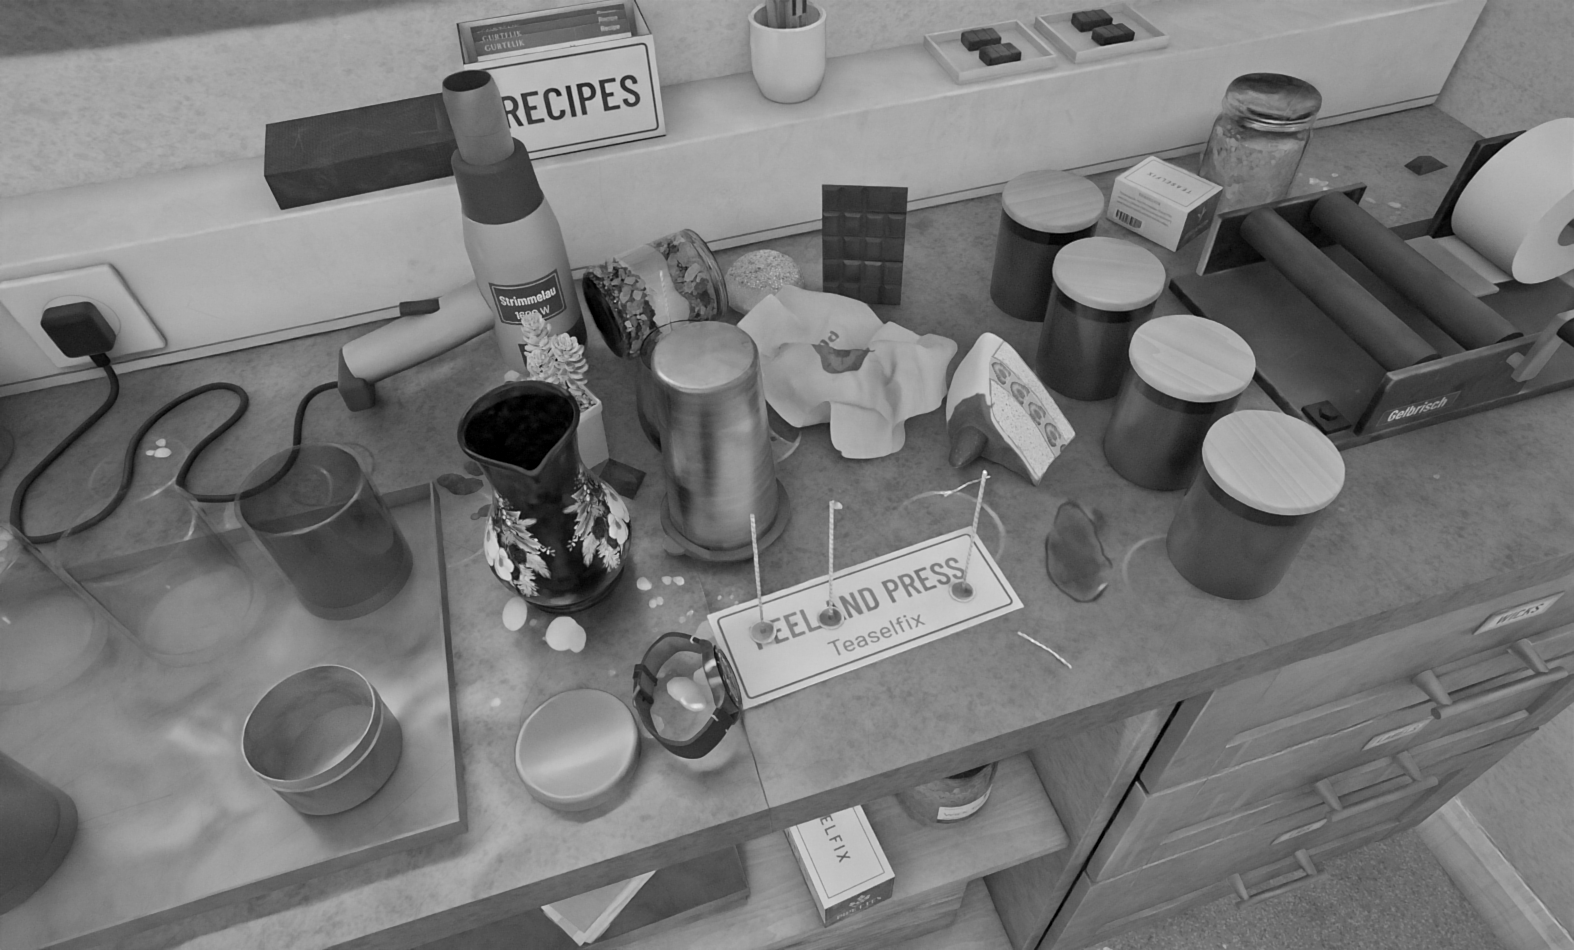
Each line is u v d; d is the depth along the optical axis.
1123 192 0.909
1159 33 0.924
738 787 0.566
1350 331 0.734
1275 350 0.791
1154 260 0.726
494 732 0.593
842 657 0.621
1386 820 1.254
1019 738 0.597
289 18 0.765
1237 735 0.780
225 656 0.631
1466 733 1.012
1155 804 0.830
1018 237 0.786
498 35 0.798
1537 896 1.254
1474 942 1.319
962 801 0.909
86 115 0.772
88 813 0.562
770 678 0.612
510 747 0.586
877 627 0.635
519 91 0.768
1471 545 0.669
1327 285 0.750
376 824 0.553
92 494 0.732
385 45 0.800
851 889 0.850
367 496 0.701
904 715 0.594
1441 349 0.786
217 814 0.560
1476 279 0.780
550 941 0.864
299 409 0.780
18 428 0.782
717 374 0.569
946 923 1.216
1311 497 0.569
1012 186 0.798
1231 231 0.827
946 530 0.689
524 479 0.547
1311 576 0.655
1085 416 0.762
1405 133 1.034
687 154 0.837
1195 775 0.803
